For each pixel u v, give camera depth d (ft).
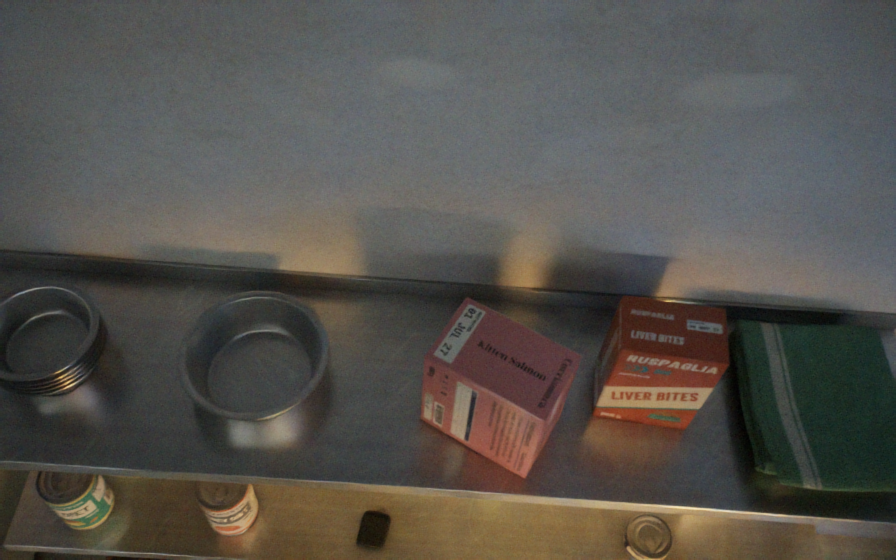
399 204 3.097
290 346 3.385
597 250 3.262
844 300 3.451
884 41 2.403
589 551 4.024
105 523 3.995
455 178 2.963
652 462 3.174
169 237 3.345
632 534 3.977
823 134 2.704
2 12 2.488
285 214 3.183
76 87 2.712
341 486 3.095
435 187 3.008
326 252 3.369
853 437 3.109
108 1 2.431
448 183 2.986
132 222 3.279
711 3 2.326
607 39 2.440
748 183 2.908
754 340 3.331
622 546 4.046
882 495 3.145
